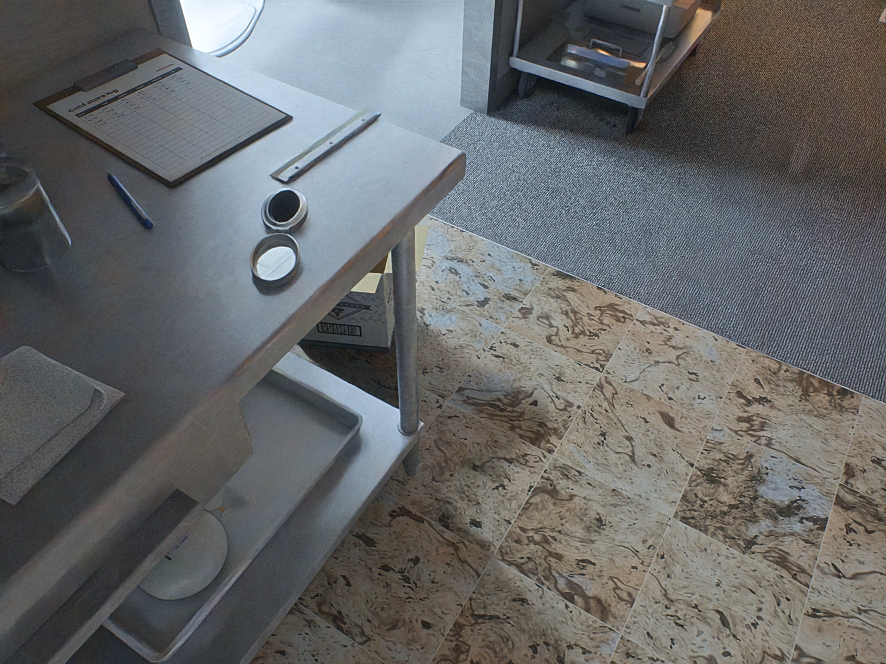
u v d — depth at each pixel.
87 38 1.216
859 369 1.935
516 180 2.461
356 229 0.922
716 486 1.689
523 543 1.583
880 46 3.129
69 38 1.189
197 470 0.798
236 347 0.786
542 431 1.779
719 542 1.596
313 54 3.000
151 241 0.897
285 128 1.069
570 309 2.060
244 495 1.421
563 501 1.653
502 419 1.800
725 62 3.025
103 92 1.110
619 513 1.636
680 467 1.720
